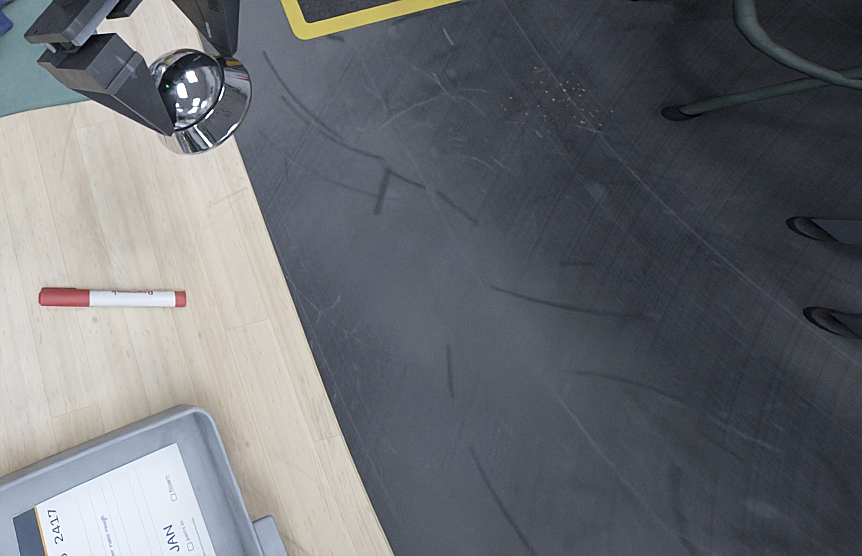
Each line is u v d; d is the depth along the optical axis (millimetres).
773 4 1567
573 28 1558
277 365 537
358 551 503
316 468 516
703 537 1290
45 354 538
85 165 587
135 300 538
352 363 1334
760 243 1424
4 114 598
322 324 1355
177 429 518
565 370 1343
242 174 585
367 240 1408
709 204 1443
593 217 1429
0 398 528
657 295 1389
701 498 1303
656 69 1527
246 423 524
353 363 1334
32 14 631
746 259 1415
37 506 502
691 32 1552
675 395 1342
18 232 568
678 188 1451
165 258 562
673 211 1437
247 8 1576
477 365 1338
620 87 1515
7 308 549
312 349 1341
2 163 587
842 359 1374
